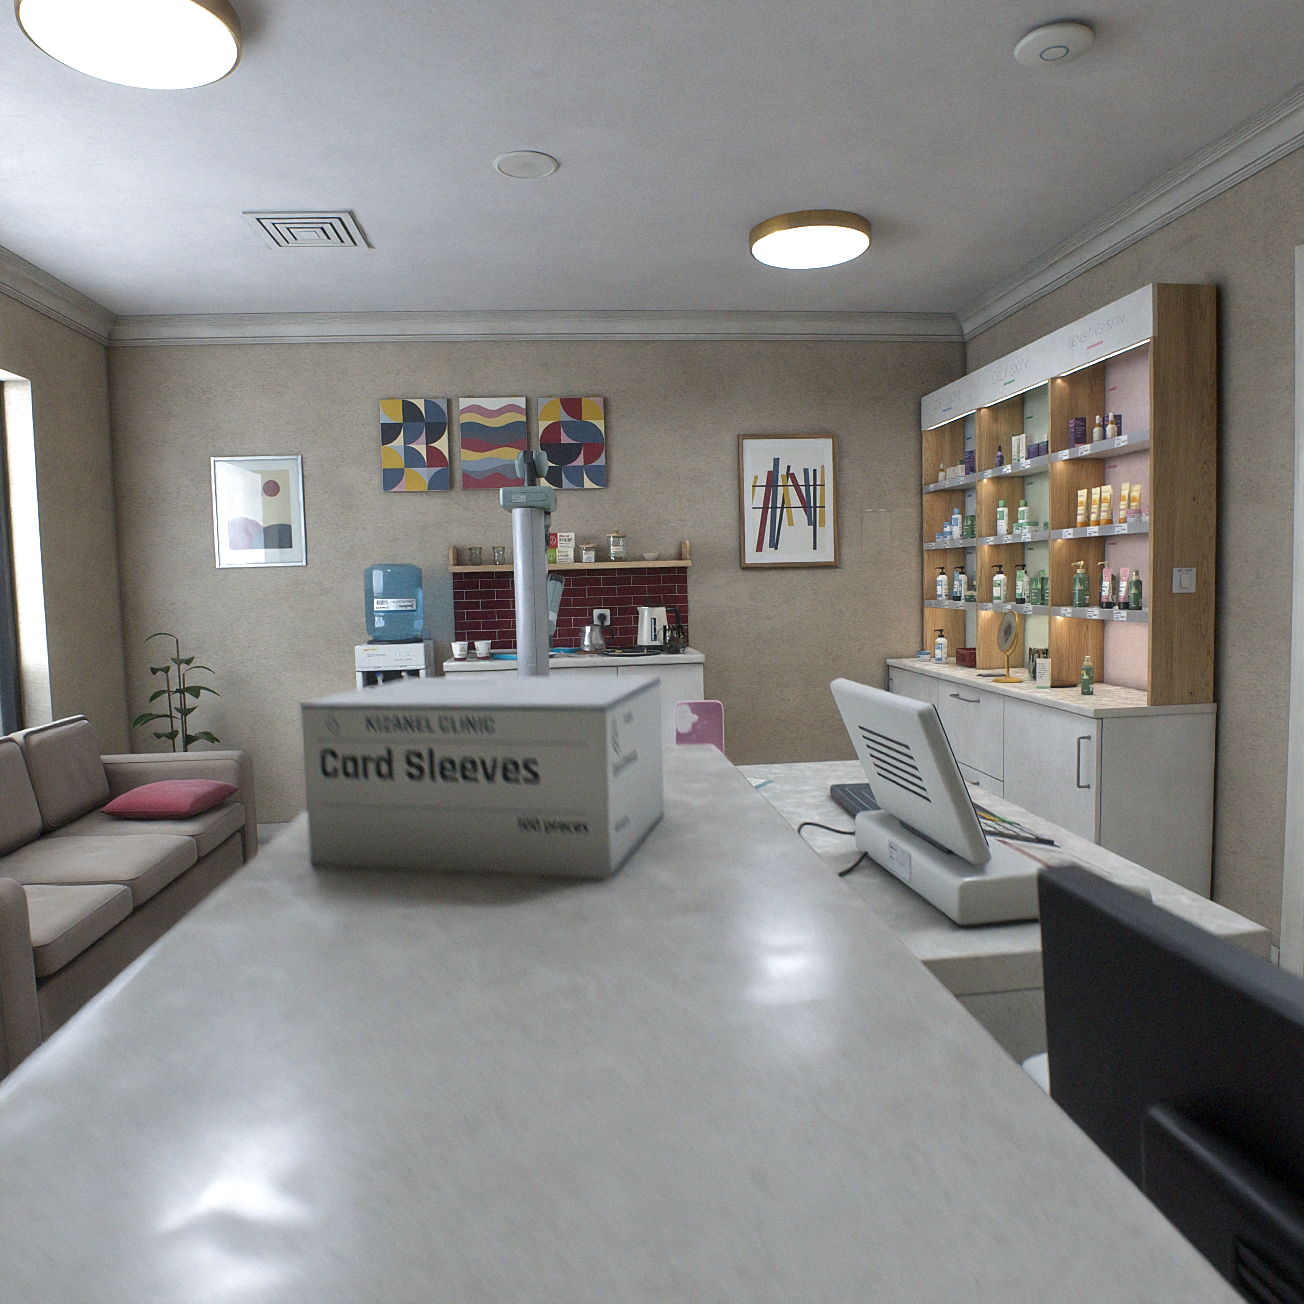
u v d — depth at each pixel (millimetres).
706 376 4676
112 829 3205
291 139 2653
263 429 4481
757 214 3342
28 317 3696
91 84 2294
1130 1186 214
